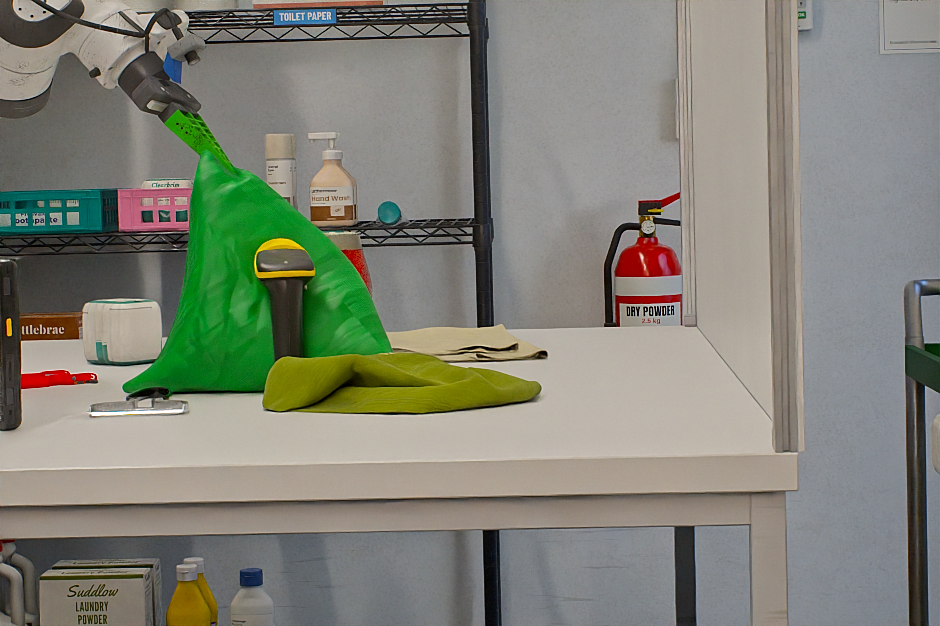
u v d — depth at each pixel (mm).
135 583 3986
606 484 1945
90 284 4381
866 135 4326
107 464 1979
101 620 3990
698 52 3207
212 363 2548
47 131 4364
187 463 1971
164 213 4062
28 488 1968
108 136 4362
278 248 2554
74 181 4369
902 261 4339
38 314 4049
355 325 2542
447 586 4400
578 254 4354
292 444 2087
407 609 4405
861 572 4379
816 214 4338
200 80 4351
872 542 4375
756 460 1938
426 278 4364
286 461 1967
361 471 1954
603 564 4390
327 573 4405
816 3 4313
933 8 4306
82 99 4359
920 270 4340
